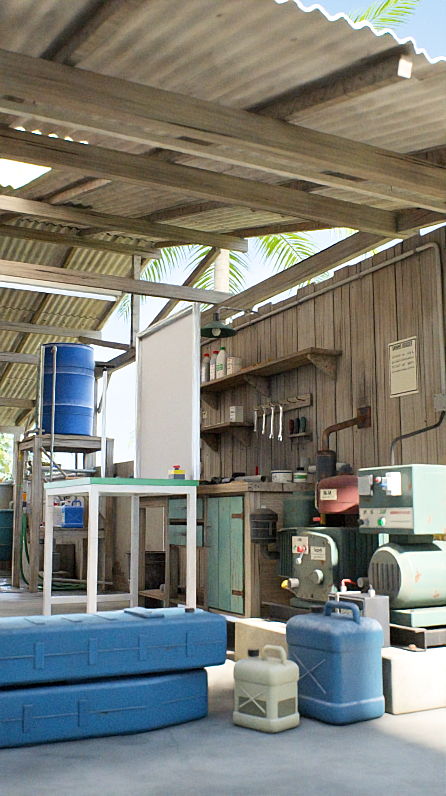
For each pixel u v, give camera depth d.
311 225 5.198
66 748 2.318
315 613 2.832
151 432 4.802
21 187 5.330
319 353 4.345
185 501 4.638
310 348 4.282
